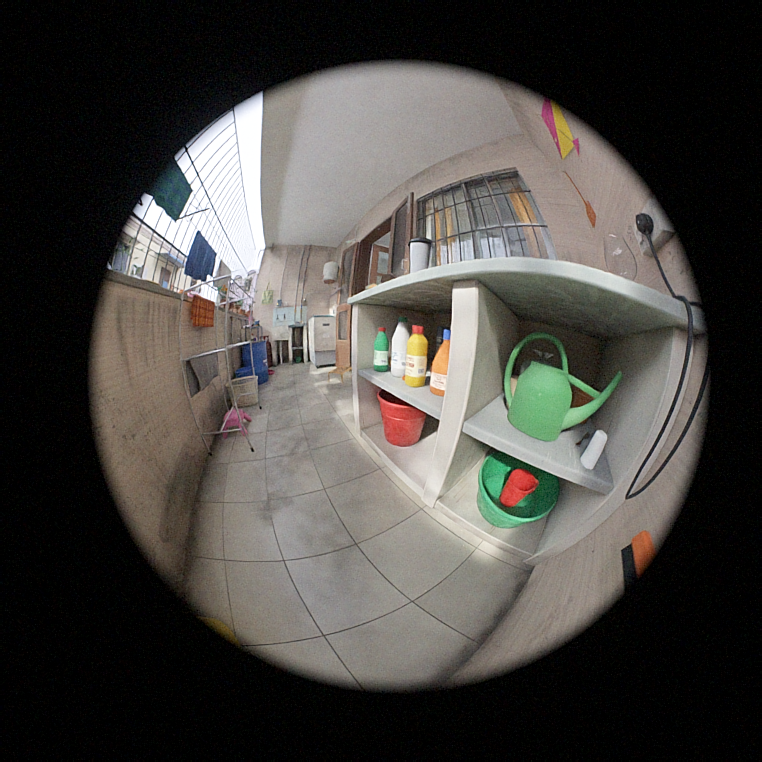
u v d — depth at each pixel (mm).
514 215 419
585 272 67
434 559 253
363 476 652
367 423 952
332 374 2243
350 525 386
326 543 279
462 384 357
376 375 734
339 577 152
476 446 535
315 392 1565
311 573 130
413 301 668
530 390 286
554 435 230
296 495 451
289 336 2556
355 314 769
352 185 873
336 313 2383
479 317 307
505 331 453
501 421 364
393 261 1230
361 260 1950
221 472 311
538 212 264
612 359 139
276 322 2559
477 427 346
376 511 470
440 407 451
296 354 3044
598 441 96
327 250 2705
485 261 224
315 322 2277
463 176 416
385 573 200
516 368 682
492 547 241
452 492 509
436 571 200
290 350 2638
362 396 888
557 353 477
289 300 2607
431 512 468
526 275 177
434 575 184
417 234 1039
